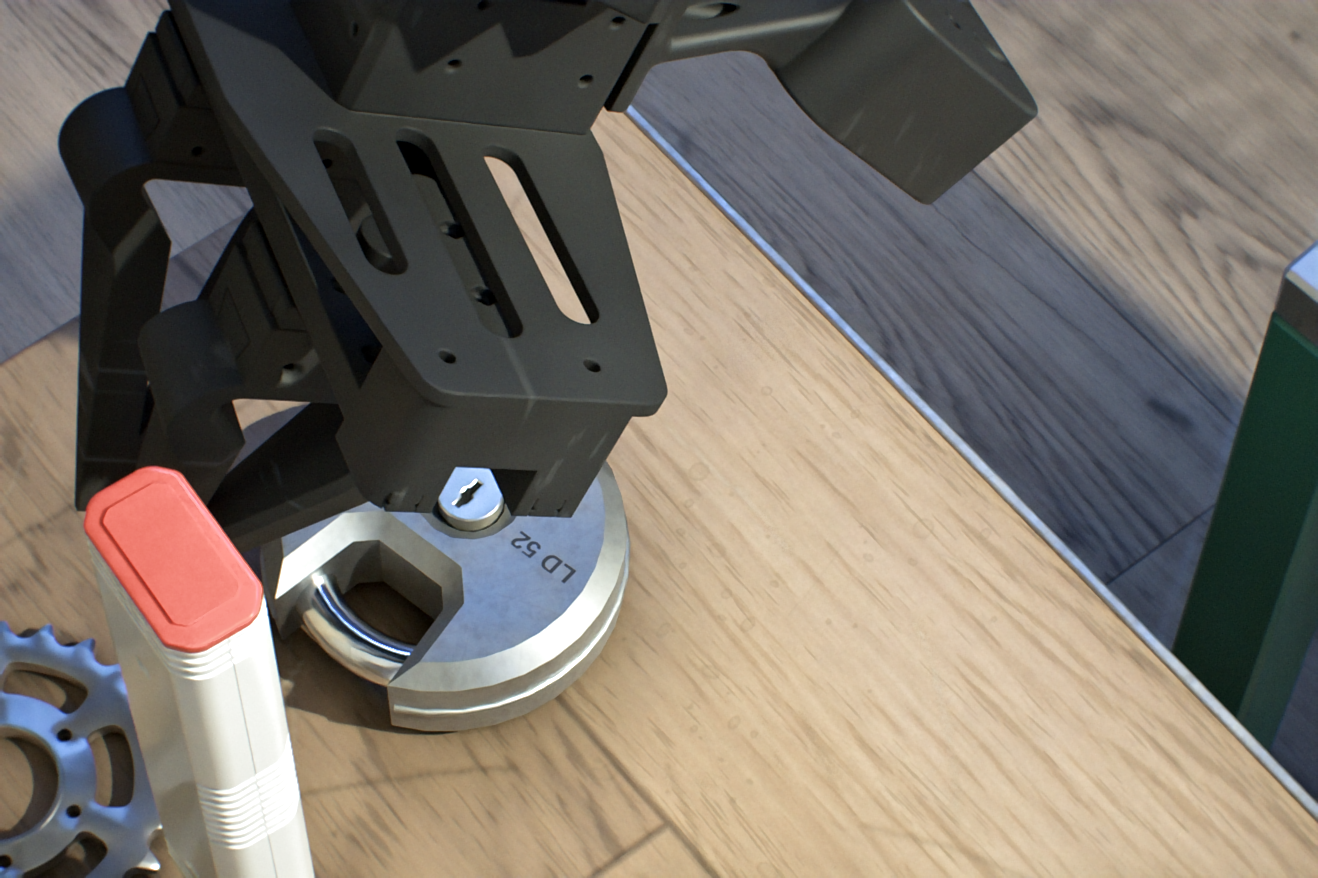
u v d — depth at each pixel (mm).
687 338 687
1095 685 645
